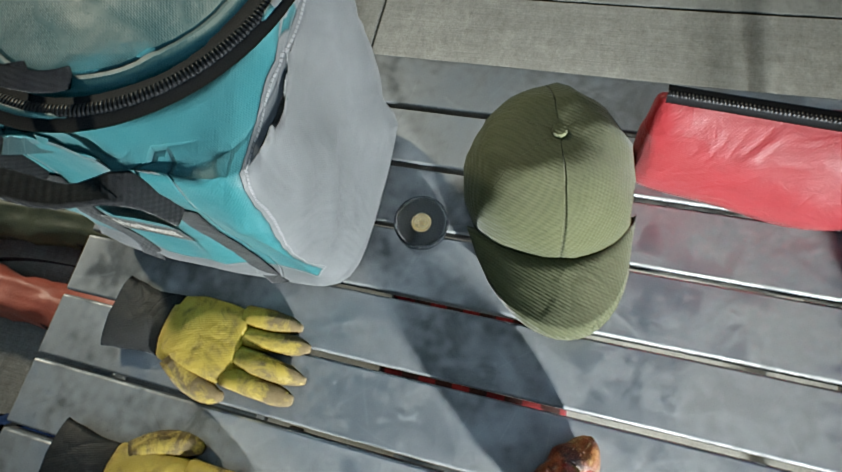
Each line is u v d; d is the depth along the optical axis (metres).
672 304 0.411
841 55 1.162
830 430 0.366
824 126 0.327
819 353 0.383
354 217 0.418
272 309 0.453
